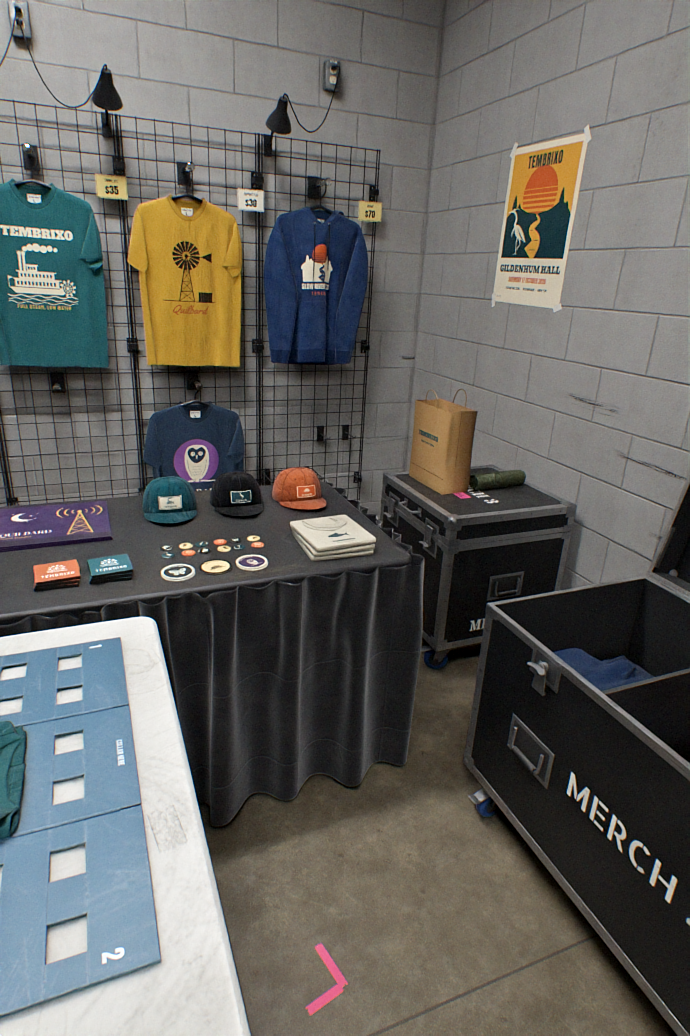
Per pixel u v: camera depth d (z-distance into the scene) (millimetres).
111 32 2534
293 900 1574
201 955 722
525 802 1587
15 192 2485
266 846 1718
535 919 1557
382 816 1833
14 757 968
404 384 3611
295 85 2853
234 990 689
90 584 1547
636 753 1227
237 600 1603
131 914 755
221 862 1665
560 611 1763
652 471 2124
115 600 1484
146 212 2687
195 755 1736
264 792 1862
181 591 1541
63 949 721
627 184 2105
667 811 1170
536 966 1449
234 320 2998
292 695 1704
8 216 2503
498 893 1619
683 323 1960
